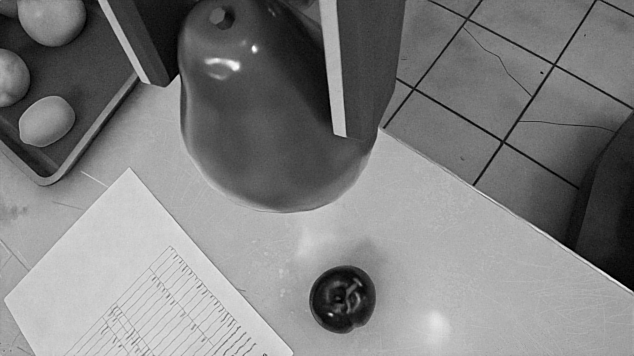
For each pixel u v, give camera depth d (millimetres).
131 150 550
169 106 561
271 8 97
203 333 459
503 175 1270
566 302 403
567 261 415
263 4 96
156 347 463
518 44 1394
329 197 135
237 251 482
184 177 524
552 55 1359
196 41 96
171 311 473
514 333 404
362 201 474
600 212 1025
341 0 78
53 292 507
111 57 603
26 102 610
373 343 426
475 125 1336
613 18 1359
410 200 465
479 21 1446
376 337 427
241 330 453
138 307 482
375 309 436
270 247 477
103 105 578
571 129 1273
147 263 496
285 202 130
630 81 1283
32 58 637
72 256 518
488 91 1361
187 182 521
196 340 458
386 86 108
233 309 461
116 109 566
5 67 561
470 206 451
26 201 558
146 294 485
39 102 536
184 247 494
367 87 95
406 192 468
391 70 108
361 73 91
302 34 102
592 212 1029
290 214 484
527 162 1268
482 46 1415
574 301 402
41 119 529
